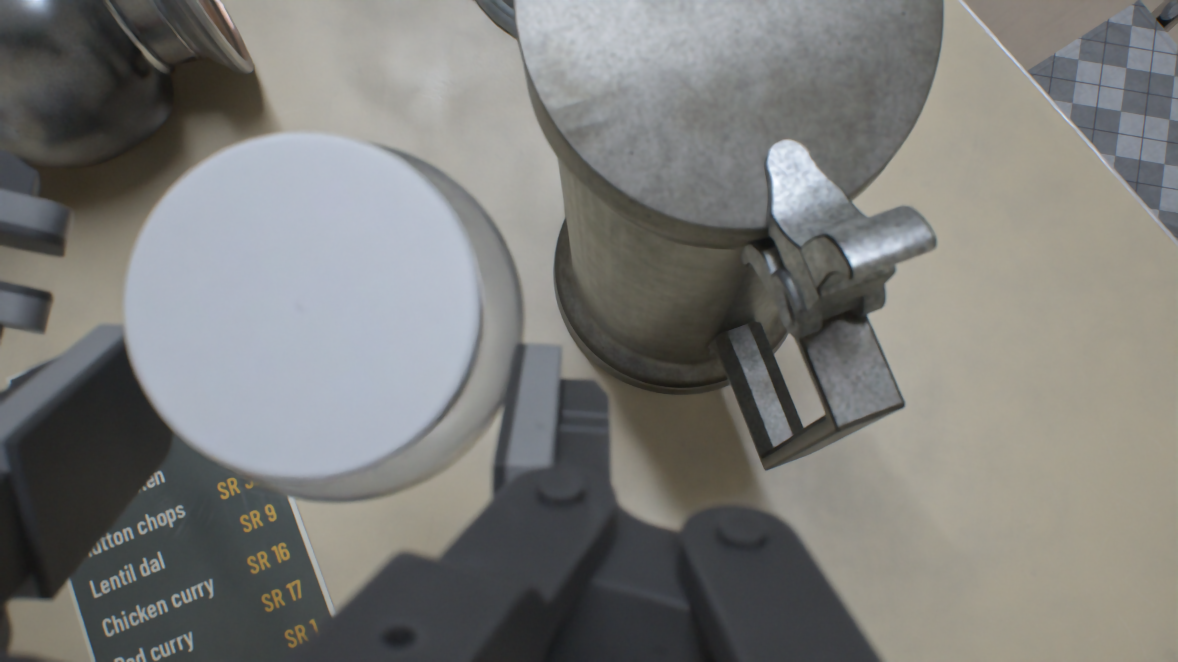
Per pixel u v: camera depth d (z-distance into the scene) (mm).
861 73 219
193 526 393
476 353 130
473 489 398
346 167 114
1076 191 424
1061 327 411
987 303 414
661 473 399
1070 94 740
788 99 218
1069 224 421
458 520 395
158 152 431
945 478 397
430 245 115
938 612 386
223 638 383
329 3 447
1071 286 415
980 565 390
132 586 388
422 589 75
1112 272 416
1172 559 389
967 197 424
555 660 99
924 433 401
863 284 201
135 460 132
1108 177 426
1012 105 434
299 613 385
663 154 216
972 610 386
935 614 385
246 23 445
